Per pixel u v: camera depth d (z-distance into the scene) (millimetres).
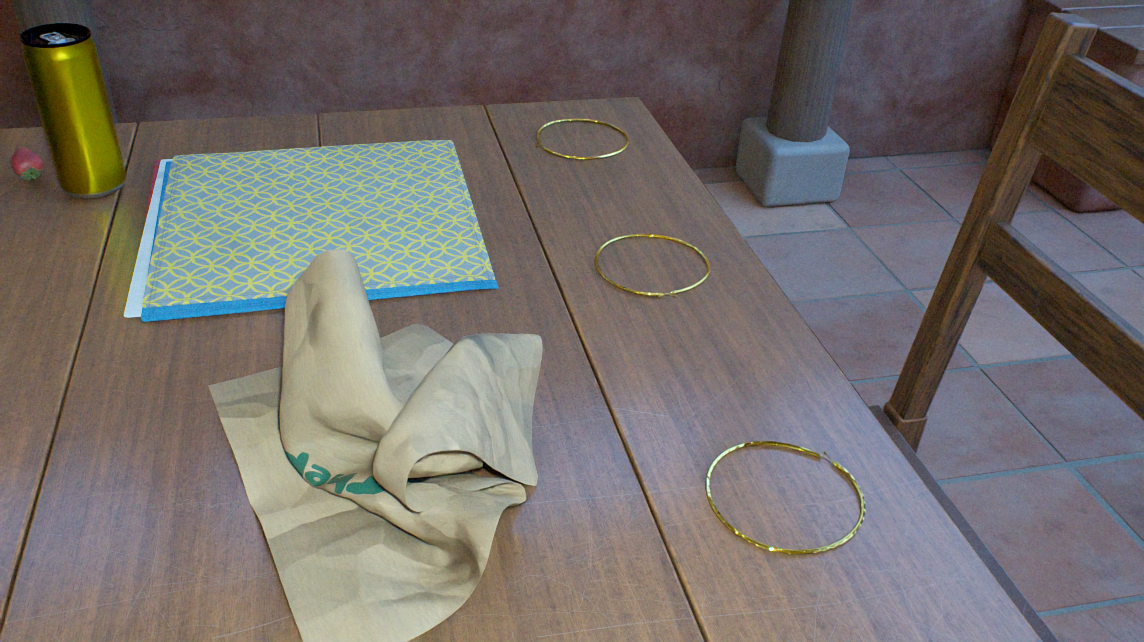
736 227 2399
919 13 2538
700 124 2577
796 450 623
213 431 617
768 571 542
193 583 521
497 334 605
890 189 2596
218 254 777
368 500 545
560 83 2427
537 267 788
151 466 590
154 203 842
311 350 570
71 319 707
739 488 594
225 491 575
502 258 797
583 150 967
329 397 558
